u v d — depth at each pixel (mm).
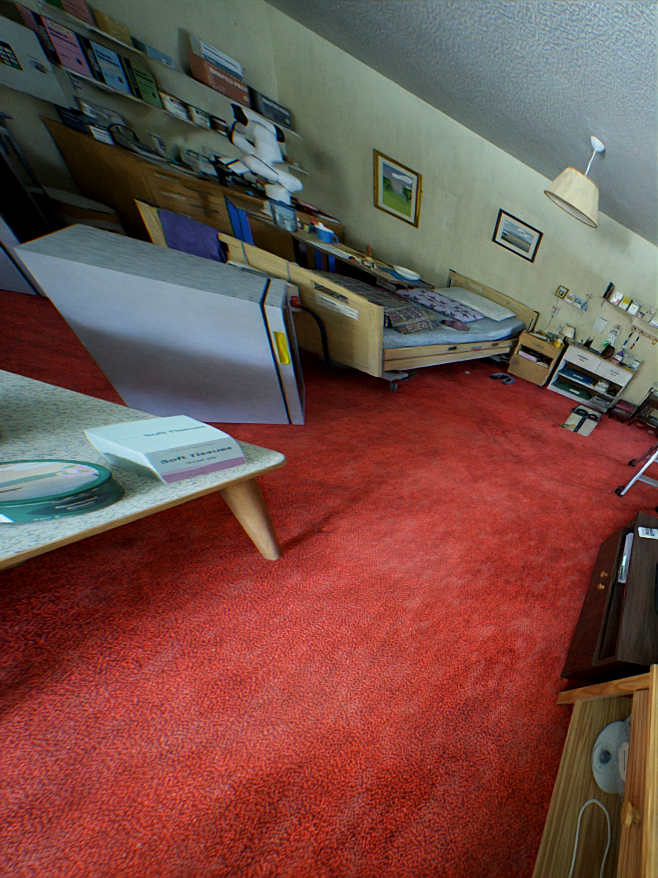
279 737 718
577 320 3278
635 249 2788
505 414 2563
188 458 558
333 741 749
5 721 591
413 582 1136
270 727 724
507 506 1683
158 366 1061
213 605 849
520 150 2146
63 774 574
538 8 844
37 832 525
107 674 684
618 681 800
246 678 769
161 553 889
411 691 887
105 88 1638
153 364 1051
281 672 804
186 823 588
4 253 1294
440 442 1877
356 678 858
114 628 740
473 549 1365
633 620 944
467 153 2409
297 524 1120
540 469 2124
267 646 831
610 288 2984
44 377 1145
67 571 781
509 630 1149
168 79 1853
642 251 2795
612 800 779
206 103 2017
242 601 883
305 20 1905
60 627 707
